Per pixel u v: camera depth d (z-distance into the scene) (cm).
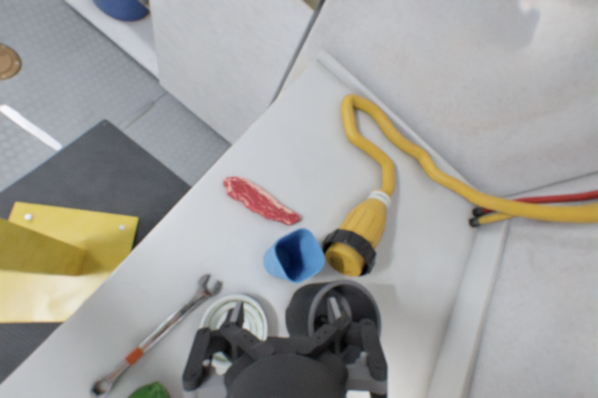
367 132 61.0
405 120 65.7
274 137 52.3
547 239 51.9
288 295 45.3
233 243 44.4
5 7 122.8
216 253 43.1
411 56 54.5
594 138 49.0
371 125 62.0
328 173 54.5
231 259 43.7
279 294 44.9
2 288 97.0
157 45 107.2
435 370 50.8
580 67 43.4
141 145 126.8
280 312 44.2
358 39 57.7
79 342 34.6
